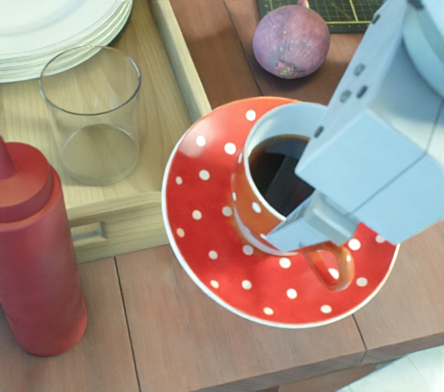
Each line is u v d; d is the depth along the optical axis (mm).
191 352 501
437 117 270
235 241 426
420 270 555
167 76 664
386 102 261
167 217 409
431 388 648
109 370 489
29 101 634
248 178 367
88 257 537
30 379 482
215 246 420
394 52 277
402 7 314
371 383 647
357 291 419
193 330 512
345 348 510
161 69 669
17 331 470
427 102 272
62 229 400
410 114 264
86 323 506
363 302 412
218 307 525
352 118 264
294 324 398
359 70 302
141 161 597
